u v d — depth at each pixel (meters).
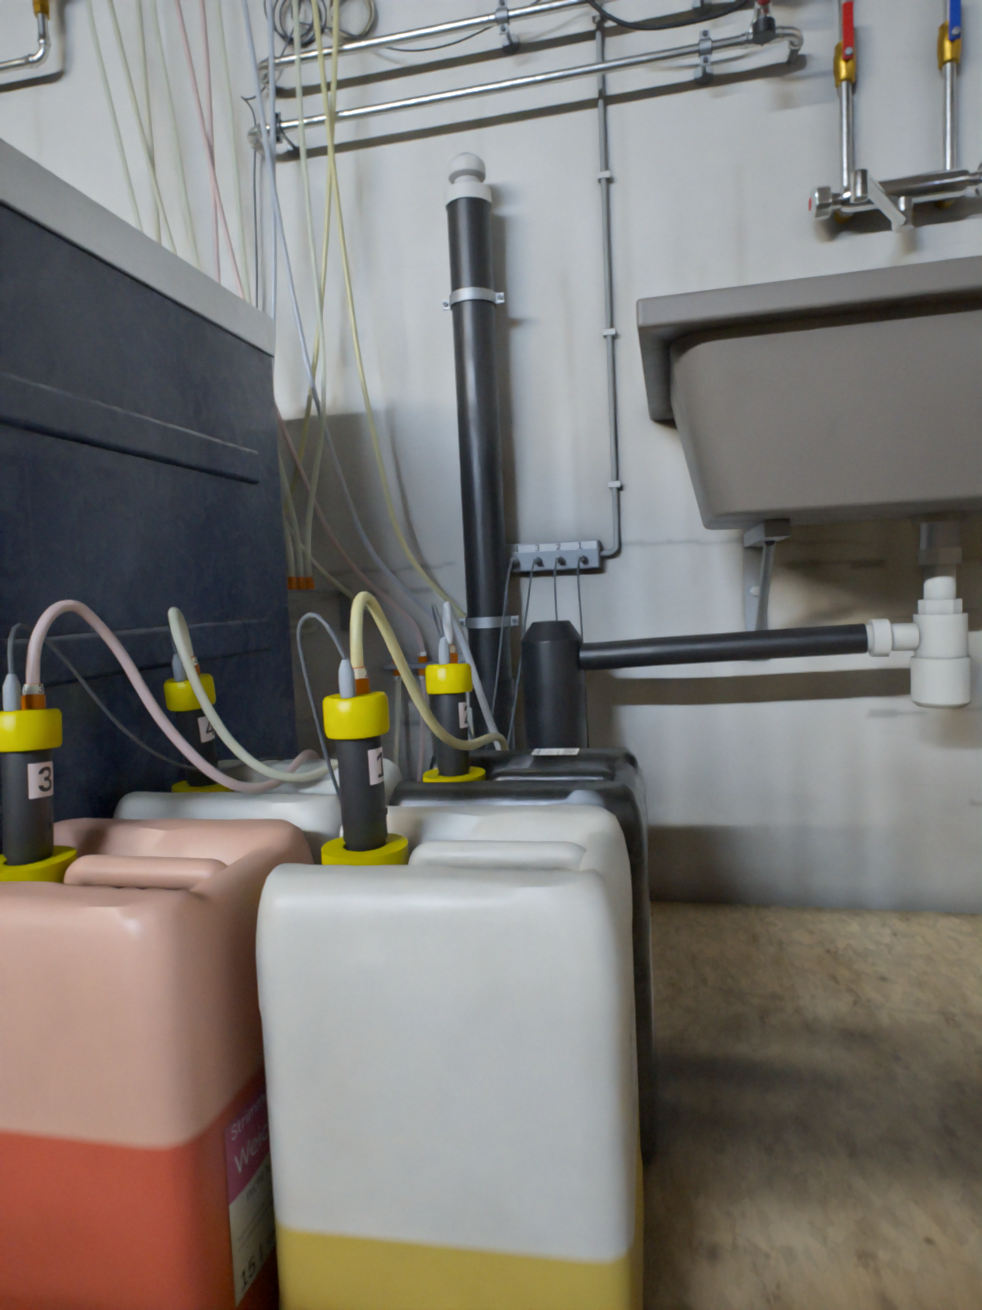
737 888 1.481
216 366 1.120
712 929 1.381
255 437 1.219
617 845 0.691
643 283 1.434
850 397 0.929
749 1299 0.673
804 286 0.880
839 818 1.434
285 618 1.294
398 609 1.519
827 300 0.877
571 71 1.358
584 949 0.537
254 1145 0.621
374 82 1.508
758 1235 0.737
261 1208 0.628
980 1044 1.015
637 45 1.406
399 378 1.541
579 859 0.638
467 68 1.470
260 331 1.237
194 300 1.066
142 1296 0.556
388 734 1.602
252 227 1.580
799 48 1.316
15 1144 0.571
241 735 1.153
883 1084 0.945
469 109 1.475
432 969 0.556
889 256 1.349
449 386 1.522
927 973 1.199
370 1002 0.566
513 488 1.511
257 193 1.572
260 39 1.547
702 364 0.955
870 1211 0.759
